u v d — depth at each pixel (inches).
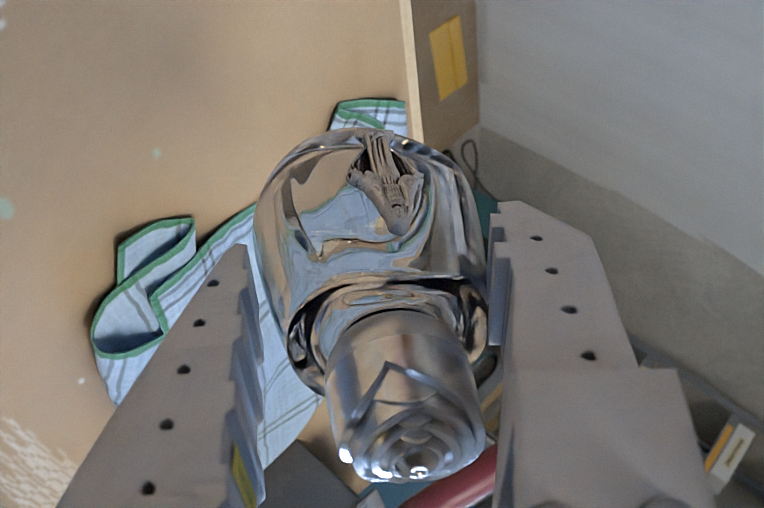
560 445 2.16
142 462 2.60
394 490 23.73
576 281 3.63
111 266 9.81
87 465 2.57
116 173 9.01
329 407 3.81
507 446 2.71
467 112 75.81
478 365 83.37
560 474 2.06
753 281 60.90
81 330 9.92
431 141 73.36
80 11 7.15
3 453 9.59
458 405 3.57
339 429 3.58
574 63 61.91
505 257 3.88
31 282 8.67
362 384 3.58
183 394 2.99
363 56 11.76
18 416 9.56
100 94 8.09
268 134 11.04
